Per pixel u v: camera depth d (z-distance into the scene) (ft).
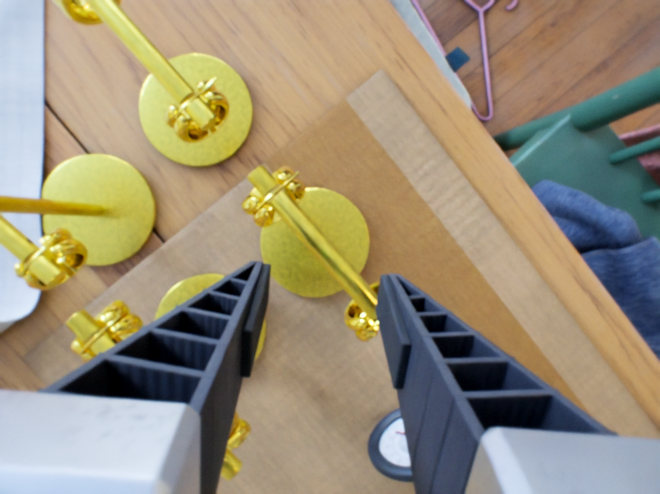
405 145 0.679
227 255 0.666
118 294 0.657
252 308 0.295
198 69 0.650
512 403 0.204
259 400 0.681
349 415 0.694
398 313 0.311
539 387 0.215
